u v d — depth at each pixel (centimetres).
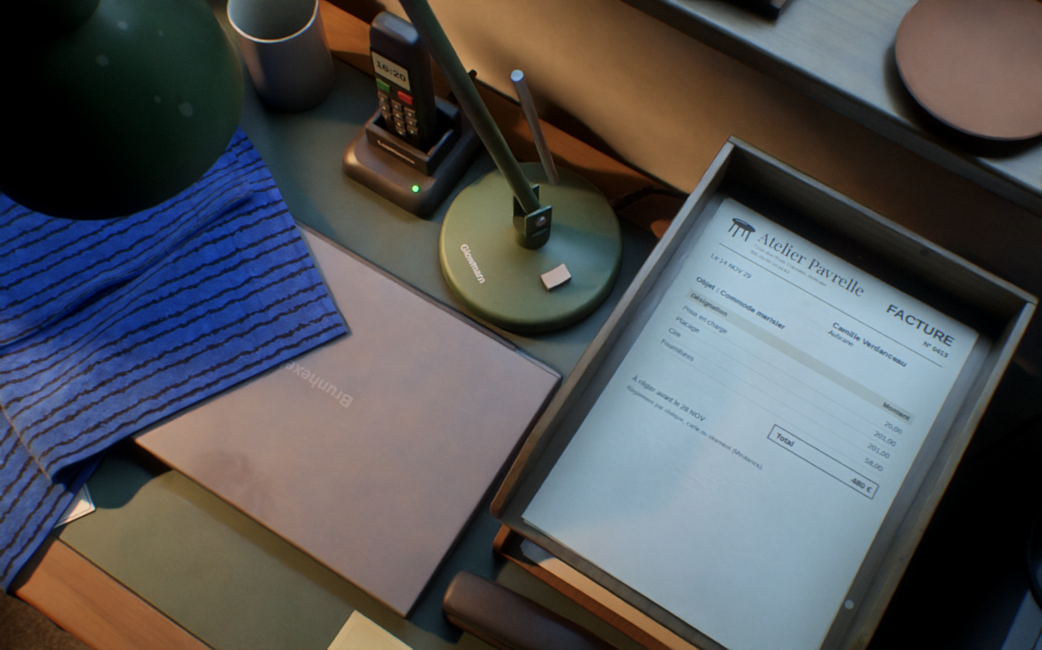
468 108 71.9
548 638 77.7
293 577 84.9
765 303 82.1
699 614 73.2
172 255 92.9
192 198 96.4
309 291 91.5
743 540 75.1
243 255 92.7
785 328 81.3
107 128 50.3
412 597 82.3
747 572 74.3
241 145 99.5
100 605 83.9
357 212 97.5
